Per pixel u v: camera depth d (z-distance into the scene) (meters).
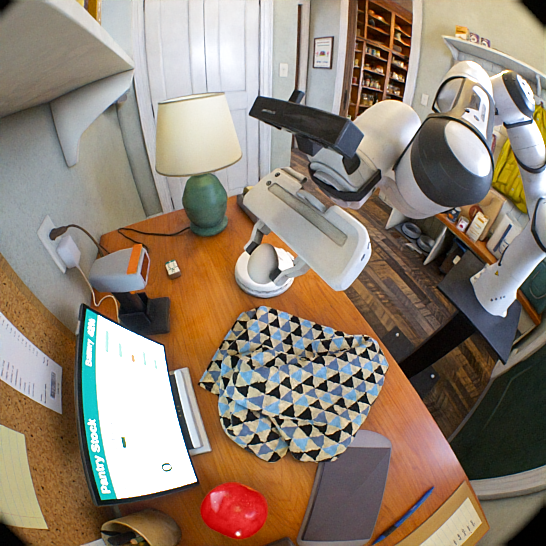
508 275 0.380
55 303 0.295
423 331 1.191
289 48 1.130
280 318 0.418
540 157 0.187
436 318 1.248
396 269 1.559
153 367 0.300
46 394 0.171
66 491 0.091
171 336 0.400
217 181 0.531
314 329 0.405
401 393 0.318
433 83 1.126
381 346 0.386
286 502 0.206
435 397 0.890
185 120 0.352
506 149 0.777
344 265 0.232
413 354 0.823
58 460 0.119
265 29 0.962
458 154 0.139
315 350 0.376
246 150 1.659
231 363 0.342
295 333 0.404
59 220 0.364
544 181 0.205
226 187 1.811
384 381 0.338
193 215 0.545
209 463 0.248
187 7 0.687
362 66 2.281
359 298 1.382
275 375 0.293
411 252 1.697
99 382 0.191
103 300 0.447
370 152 0.234
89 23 0.058
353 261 0.227
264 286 0.446
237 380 0.293
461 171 0.142
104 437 0.148
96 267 0.290
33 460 0.080
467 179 0.143
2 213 0.170
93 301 0.442
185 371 0.344
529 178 0.244
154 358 0.316
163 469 0.182
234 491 0.180
